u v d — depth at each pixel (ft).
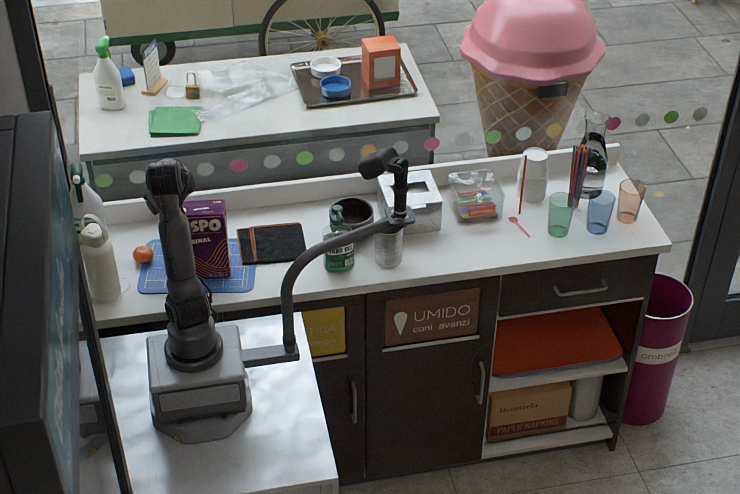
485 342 10.223
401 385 10.351
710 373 12.773
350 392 10.261
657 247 9.819
